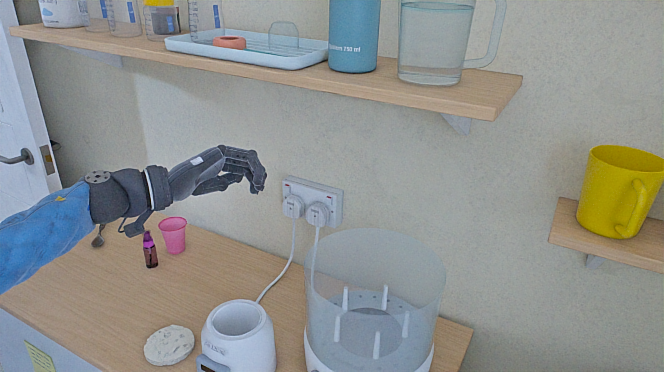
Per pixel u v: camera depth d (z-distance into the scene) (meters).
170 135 1.266
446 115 0.697
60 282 1.090
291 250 1.128
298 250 1.193
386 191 0.992
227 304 0.874
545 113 0.777
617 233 0.689
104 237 1.262
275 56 0.750
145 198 0.626
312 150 1.047
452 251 0.969
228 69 0.791
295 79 0.732
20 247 0.504
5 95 1.277
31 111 1.262
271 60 0.756
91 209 0.593
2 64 1.222
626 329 0.851
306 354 0.839
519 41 0.754
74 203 0.563
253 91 1.065
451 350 0.935
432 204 0.949
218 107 1.138
